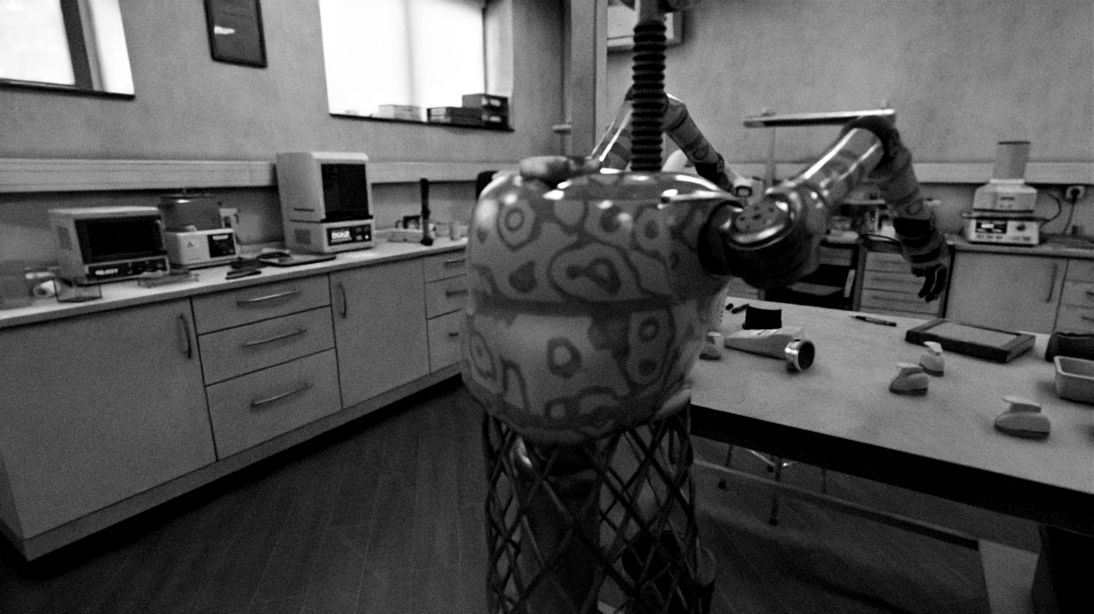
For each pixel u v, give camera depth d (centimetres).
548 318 59.1
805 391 105.5
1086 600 125.8
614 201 58.2
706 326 70.0
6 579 166.9
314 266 230.7
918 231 82.8
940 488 85.9
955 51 332.3
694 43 412.6
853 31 357.9
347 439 256.0
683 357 68.0
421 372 289.5
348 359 249.7
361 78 336.3
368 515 199.4
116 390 175.6
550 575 67.1
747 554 179.1
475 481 221.8
